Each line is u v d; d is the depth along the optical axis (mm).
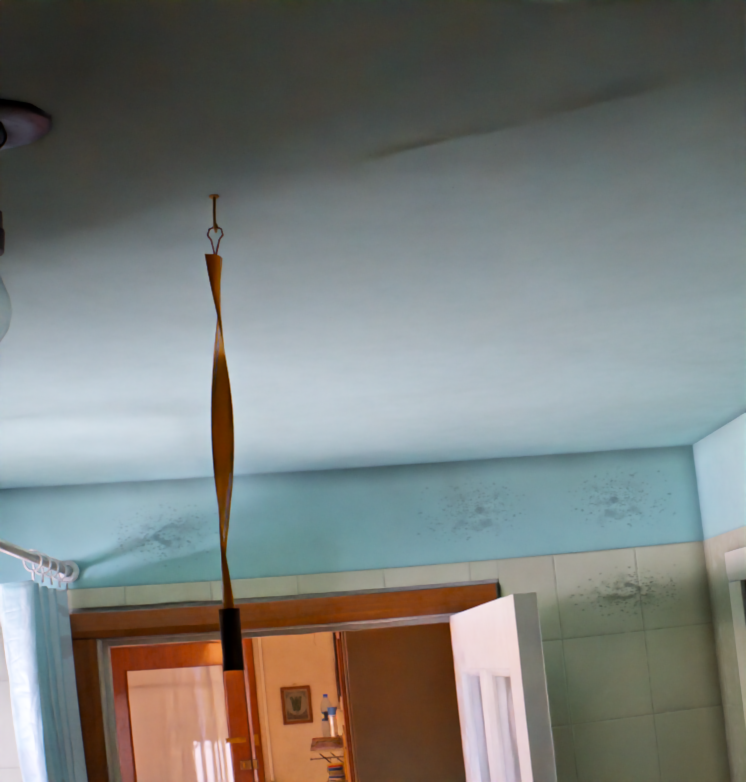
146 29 780
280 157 1029
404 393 2017
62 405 1809
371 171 1088
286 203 1135
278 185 1089
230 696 7124
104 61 811
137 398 1826
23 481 2426
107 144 946
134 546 2547
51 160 955
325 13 802
